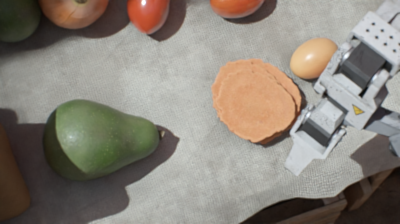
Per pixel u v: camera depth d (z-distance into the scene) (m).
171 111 1.146
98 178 1.122
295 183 1.143
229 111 1.120
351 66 0.897
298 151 0.992
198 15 1.181
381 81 0.895
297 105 1.135
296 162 1.001
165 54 1.165
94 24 1.173
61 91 1.148
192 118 1.145
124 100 1.148
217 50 1.169
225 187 1.125
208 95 1.153
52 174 1.121
